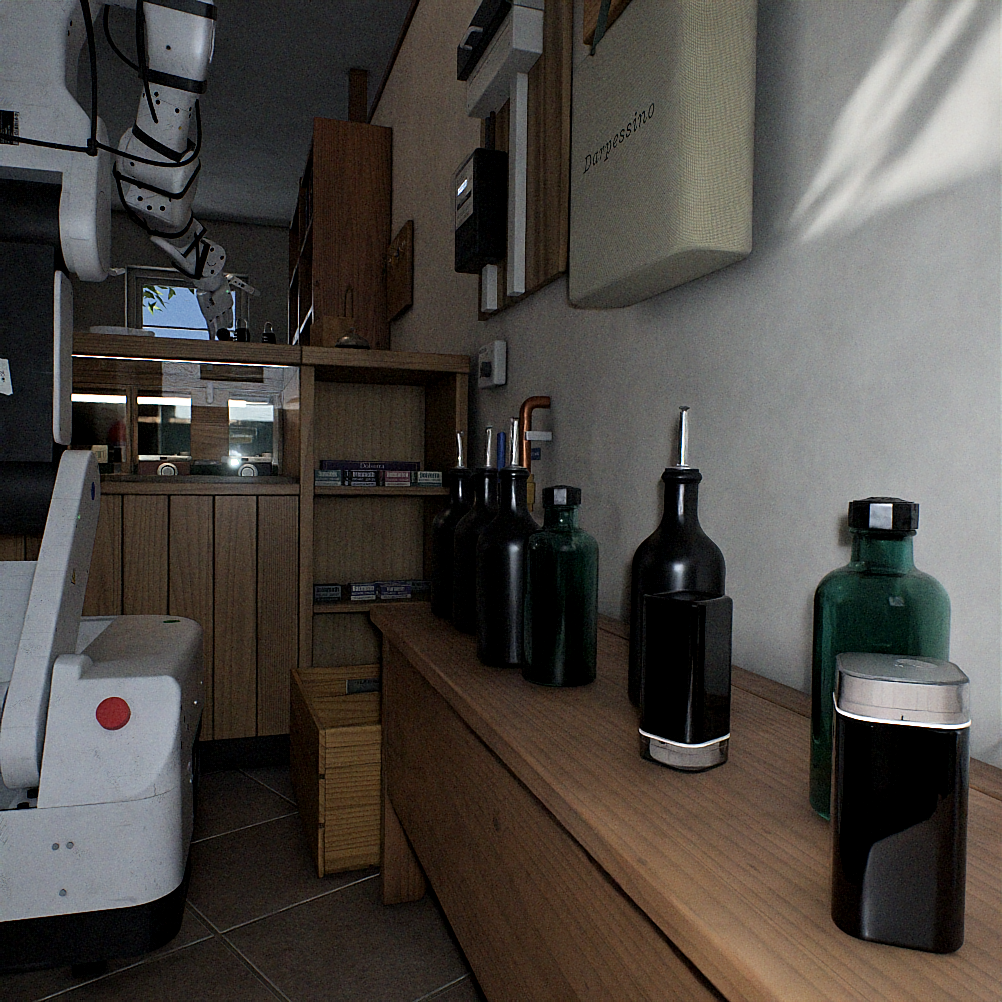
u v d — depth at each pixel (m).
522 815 0.673
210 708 1.760
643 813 0.502
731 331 0.941
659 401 1.098
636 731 0.662
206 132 4.821
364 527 2.160
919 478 0.684
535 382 1.545
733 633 0.936
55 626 1.106
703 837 0.469
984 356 0.625
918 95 0.686
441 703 0.931
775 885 0.415
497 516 0.885
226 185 5.715
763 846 0.459
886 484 0.718
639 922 0.480
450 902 0.890
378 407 2.159
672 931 0.401
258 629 1.786
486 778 0.767
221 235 6.539
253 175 5.514
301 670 1.737
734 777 0.564
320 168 2.851
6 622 1.224
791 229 0.841
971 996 0.328
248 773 1.795
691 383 1.022
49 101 1.297
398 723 1.167
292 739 1.698
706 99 0.822
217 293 1.995
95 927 1.024
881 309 0.724
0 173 1.296
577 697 0.761
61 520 1.215
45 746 1.031
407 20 2.621
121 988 1.047
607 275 0.989
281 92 4.297
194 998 1.029
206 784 1.729
